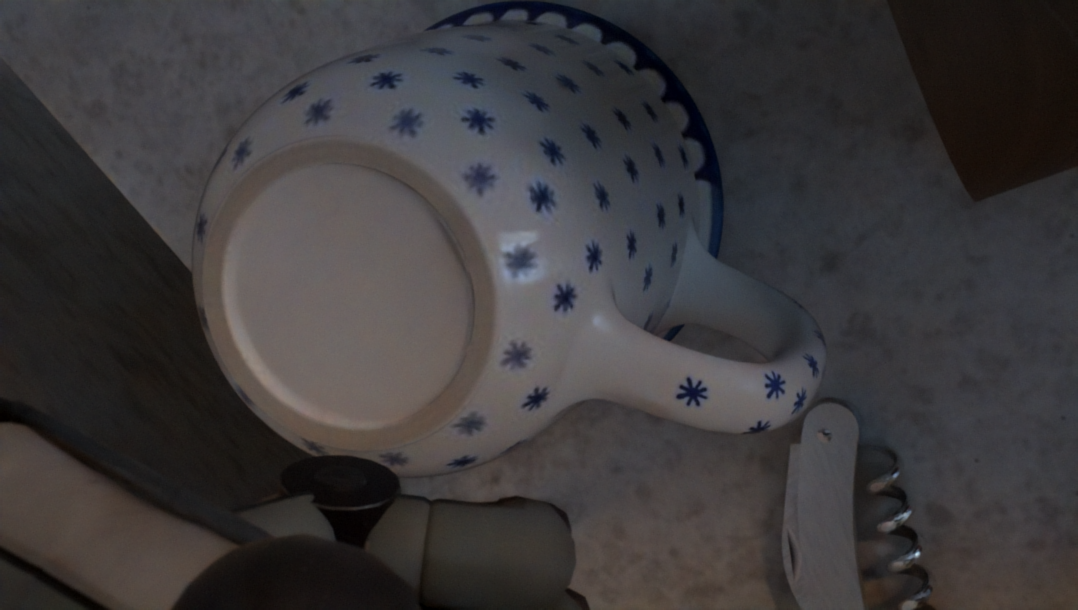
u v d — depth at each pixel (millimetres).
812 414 330
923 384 329
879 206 324
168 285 633
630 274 275
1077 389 320
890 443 334
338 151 247
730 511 348
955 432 329
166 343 606
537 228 249
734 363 262
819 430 330
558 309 253
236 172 258
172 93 368
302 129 252
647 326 299
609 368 261
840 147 323
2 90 641
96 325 581
